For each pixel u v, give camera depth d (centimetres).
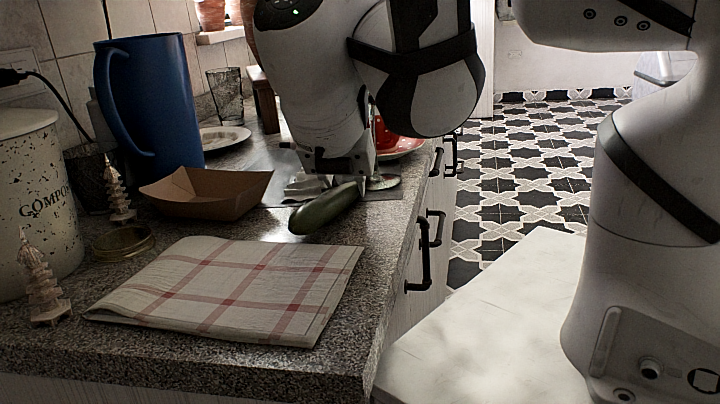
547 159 338.6
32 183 51.9
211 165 91.8
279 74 46.1
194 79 126.0
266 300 47.8
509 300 57.2
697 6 32.2
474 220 263.5
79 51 89.9
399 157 85.8
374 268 52.7
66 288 54.8
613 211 40.3
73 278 56.8
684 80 38.3
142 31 106.7
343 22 45.3
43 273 47.9
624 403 41.1
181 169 76.8
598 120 413.0
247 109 136.2
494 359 48.6
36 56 80.5
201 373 41.9
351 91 51.5
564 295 57.1
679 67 242.4
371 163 61.7
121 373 44.2
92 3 92.9
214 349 42.8
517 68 487.3
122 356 43.3
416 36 37.9
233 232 64.2
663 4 32.6
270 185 78.8
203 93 130.7
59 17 85.6
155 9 110.9
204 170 77.1
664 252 38.5
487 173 324.8
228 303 47.8
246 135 102.3
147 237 61.7
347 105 51.5
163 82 73.6
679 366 39.7
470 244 240.1
